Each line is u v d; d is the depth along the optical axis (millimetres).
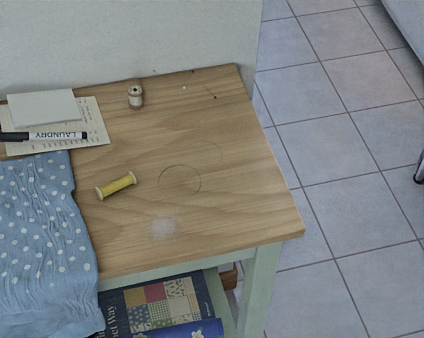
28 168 958
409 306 1730
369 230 1877
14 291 829
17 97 1021
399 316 1712
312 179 1987
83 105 1042
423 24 2220
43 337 947
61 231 891
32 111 1007
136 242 892
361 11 2505
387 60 2333
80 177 958
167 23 1028
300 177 1990
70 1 950
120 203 931
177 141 1007
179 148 999
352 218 1901
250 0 1037
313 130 2112
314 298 1737
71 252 870
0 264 856
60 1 946
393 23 2464
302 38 2394
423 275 1790
